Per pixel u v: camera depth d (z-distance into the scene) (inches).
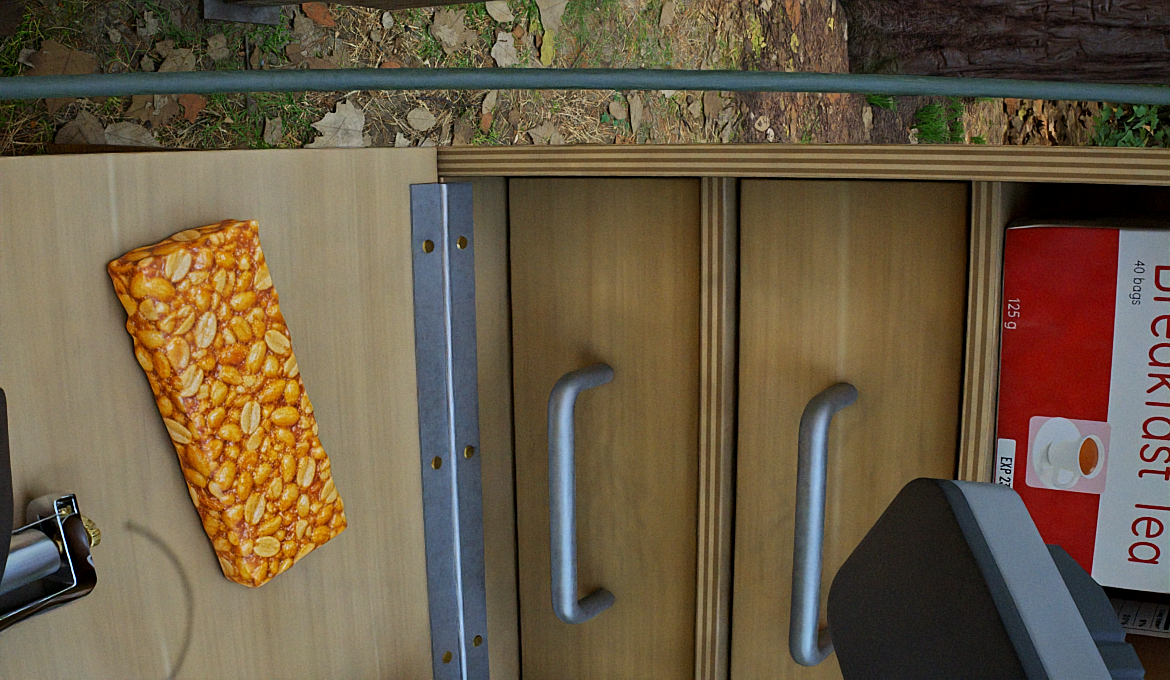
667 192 16.87
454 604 18.00
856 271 15.82
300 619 15.24
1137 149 12.59
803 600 15.63
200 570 13.73
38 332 11.63
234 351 13.12
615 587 18.49
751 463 17.04
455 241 17.20
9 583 10.83
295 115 54.23
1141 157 12.56
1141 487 14.59
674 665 18.26
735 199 16.51
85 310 12.09
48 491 11.88
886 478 16.14
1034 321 14.77
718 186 16.22
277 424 13.79
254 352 13.37
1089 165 12.84
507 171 16.31
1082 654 3.19
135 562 12.91
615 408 17.90
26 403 11.58
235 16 50.13
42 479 11.80
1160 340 14.08
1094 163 12.81
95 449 12.35
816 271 16.08
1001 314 14.97
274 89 8.62
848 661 4.01
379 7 48.49
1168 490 14.44
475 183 17.52
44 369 11.73
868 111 119.69
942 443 15.69
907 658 3.66
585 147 15.70
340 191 15.16
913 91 9.79
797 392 16.52
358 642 16.25
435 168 16.71
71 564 11.48
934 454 15.77
